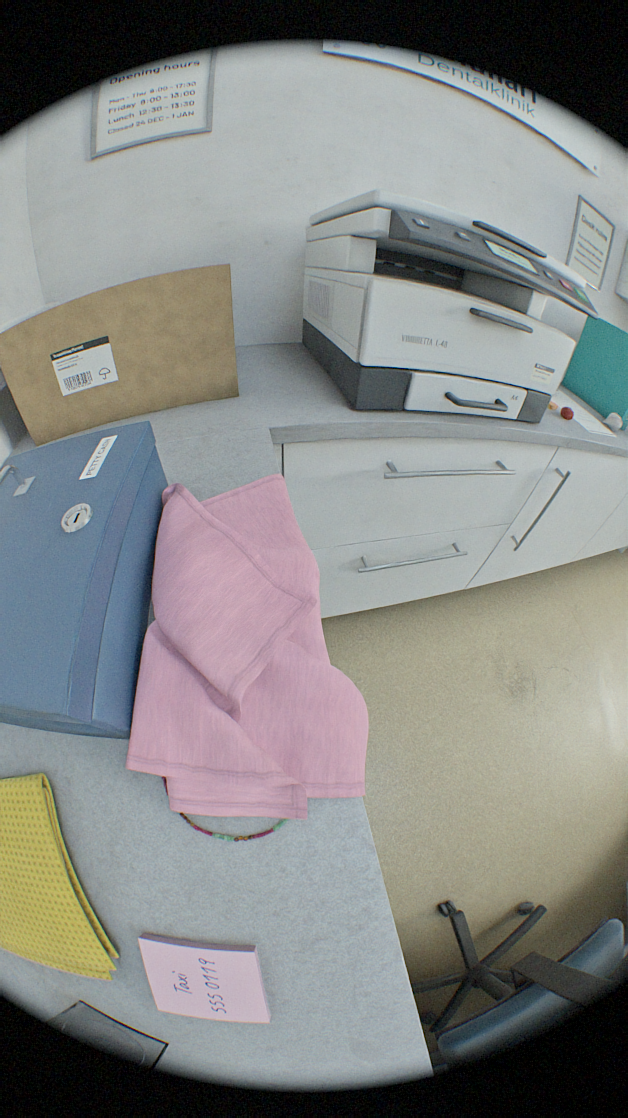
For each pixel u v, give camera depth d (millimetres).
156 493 271
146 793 156
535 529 800
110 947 70
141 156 193
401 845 628
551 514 752
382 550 720
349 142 243
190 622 205
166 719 170
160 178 261
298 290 575
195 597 215
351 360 400
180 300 313
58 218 243
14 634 124
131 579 206
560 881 444
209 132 184
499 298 422
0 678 108
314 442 452
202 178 290
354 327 358
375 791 731
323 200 382
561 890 419
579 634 1014
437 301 297
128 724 165
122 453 217
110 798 149
